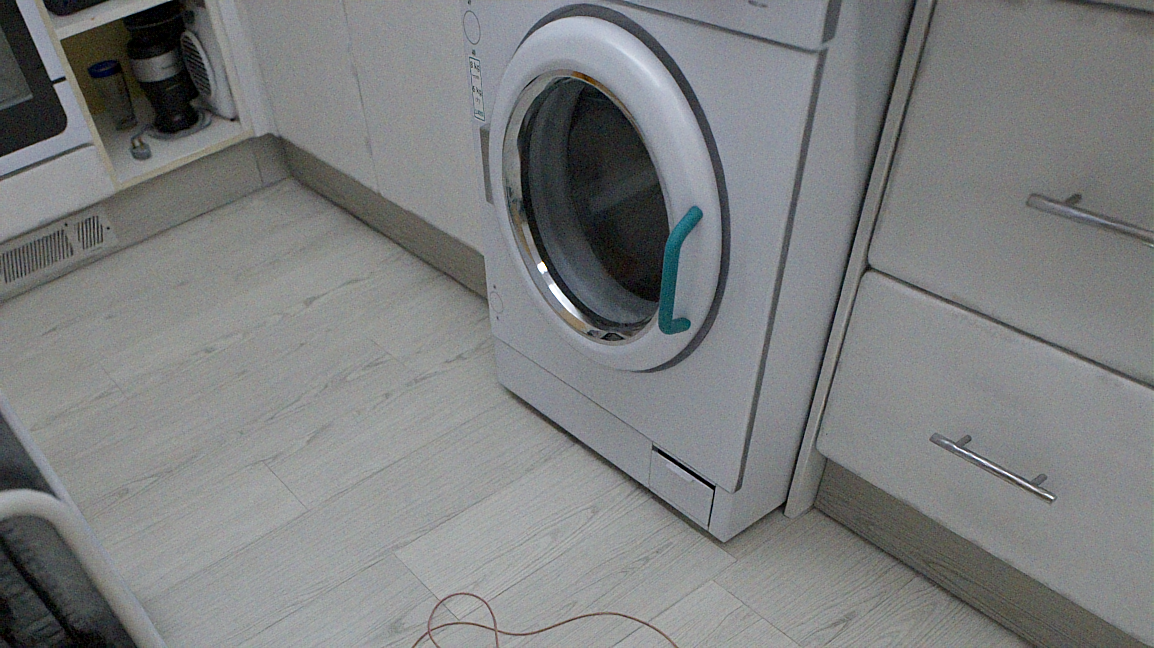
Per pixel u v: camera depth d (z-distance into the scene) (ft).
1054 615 3.683
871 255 3.317
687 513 4.499
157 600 4.759
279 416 5.651
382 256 6.758
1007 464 3.310
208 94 7.372
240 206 7.629
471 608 4.426
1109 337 2.775
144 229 7.409
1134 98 2.397
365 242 6.931
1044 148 2.643
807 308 3.483
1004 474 3.233
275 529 4.991
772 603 4.194
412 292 6.374
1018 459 3.261
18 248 7.158
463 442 5.244
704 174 3.150
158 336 6.464
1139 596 3.155
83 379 6.236
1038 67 2.544
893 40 2.801
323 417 5.582
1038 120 2.616
